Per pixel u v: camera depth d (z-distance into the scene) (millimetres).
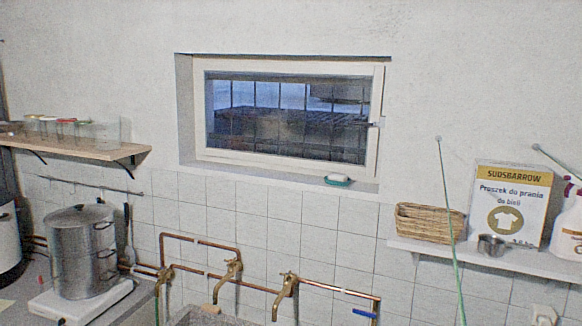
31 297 1696
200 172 1603
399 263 1351
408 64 1199
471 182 1173
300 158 1535
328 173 1522
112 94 1692
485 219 1108
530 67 1081
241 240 1593
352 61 1389
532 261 1025
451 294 1304
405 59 1199
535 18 1052
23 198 2088
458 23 1123
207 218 1636
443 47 1152
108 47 1641
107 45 1641
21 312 1595
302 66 1445
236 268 1565
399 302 1384
